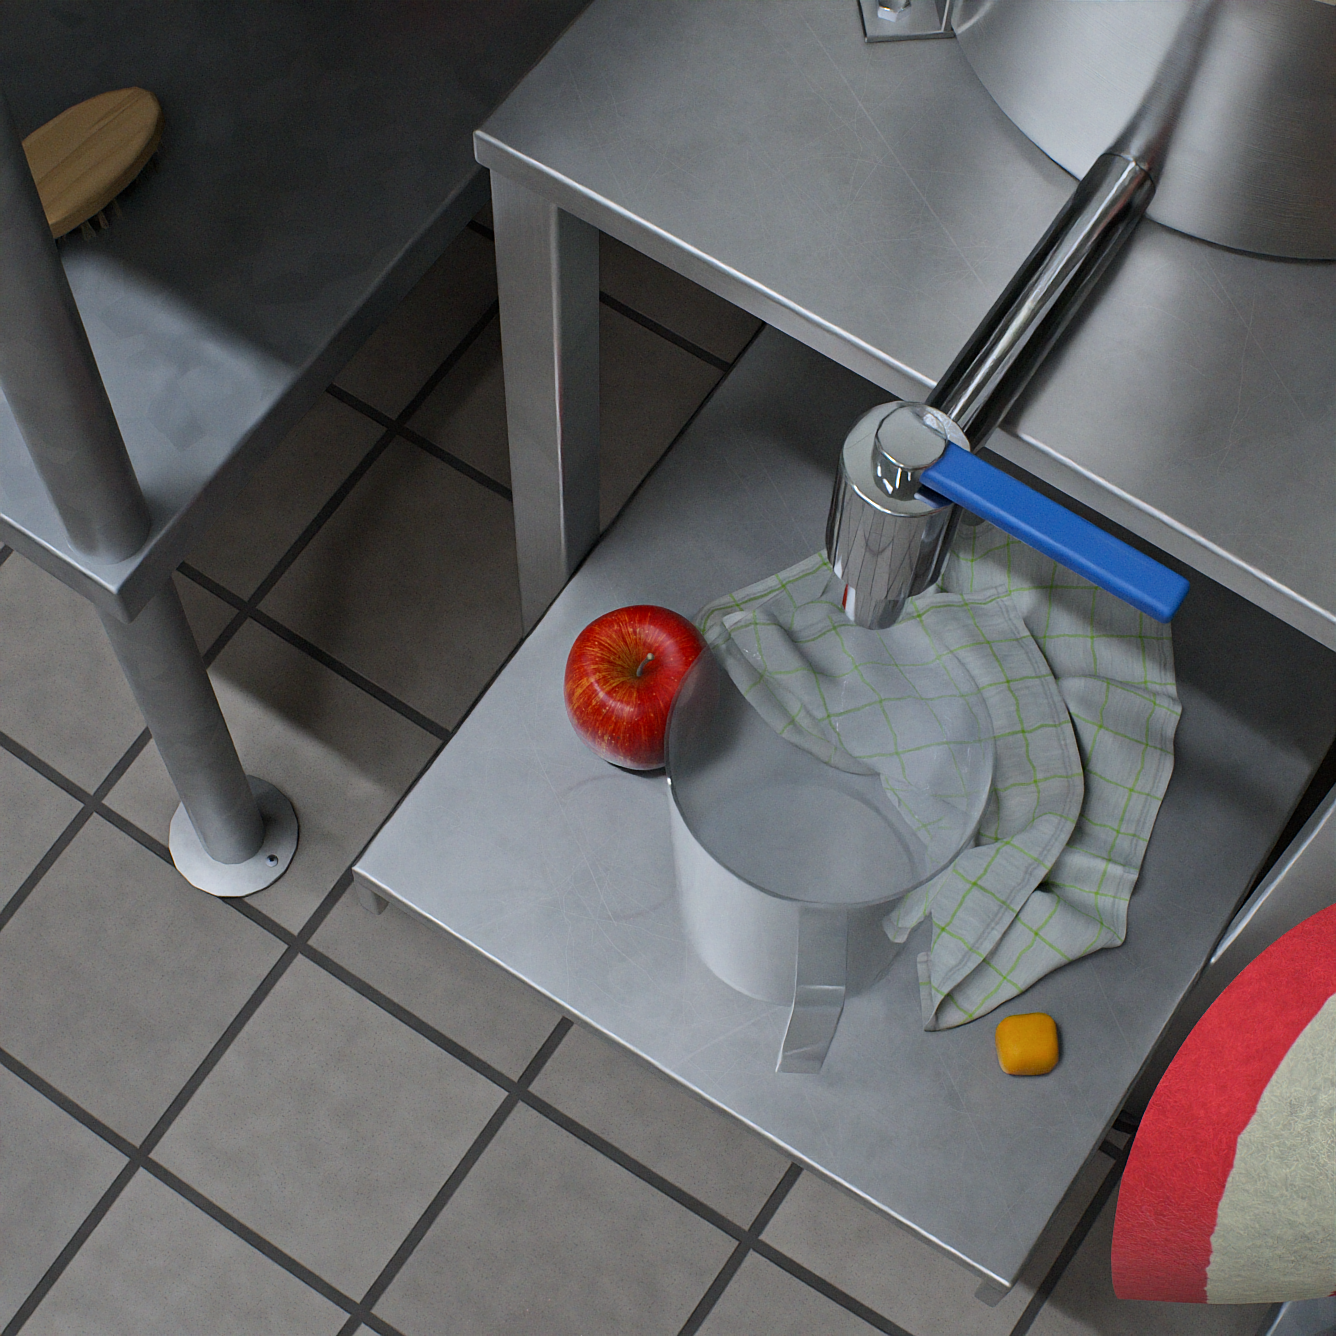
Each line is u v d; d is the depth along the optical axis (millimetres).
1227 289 855
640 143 873
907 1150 1065
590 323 1003
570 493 1109
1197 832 1135
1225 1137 556
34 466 1057
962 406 789
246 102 1148
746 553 1190
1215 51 765
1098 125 832
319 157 1134
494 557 1493
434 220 1122
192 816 1334
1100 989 1100
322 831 1412
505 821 1126
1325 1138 537
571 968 1096
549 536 1149
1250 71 766
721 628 1139
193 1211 1311
